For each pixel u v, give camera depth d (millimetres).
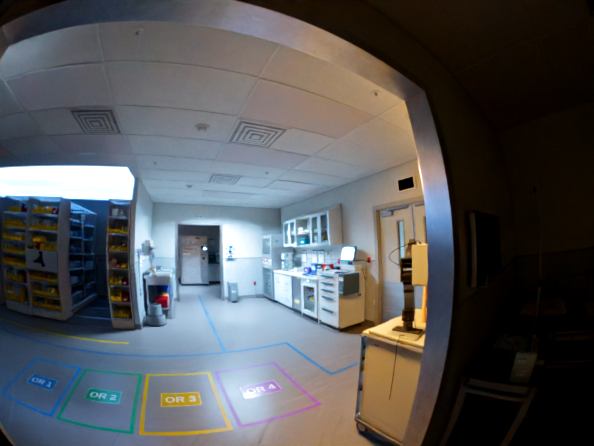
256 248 6884
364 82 1550
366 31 708
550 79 752
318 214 4865
